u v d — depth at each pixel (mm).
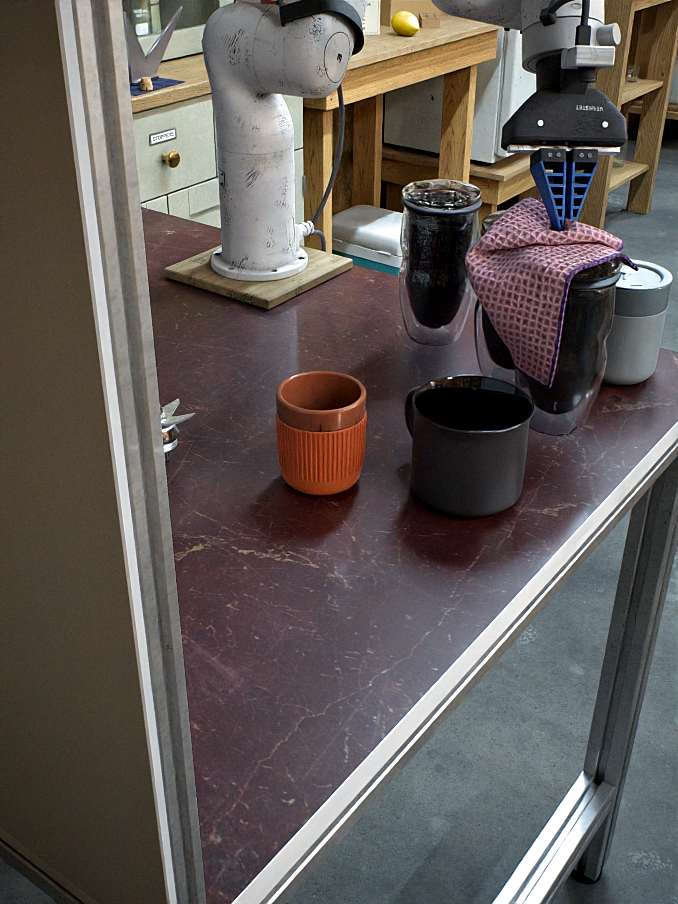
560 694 1881
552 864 1311
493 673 1926
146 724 446
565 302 903
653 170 4114
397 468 947
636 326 1043
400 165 3459
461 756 1754
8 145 336
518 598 798
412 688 706
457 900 1519
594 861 1507
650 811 1659
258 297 1254
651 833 1622
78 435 383
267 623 762
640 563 1252
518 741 1784
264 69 1163
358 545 845
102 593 421
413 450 885
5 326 381
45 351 373
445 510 872
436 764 1739
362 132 3295
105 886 548
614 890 1535
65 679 473
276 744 662
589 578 2171
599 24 933
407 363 1131
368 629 757
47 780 535
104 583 416
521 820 1642
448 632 755
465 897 1523
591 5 926
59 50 303
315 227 2655
